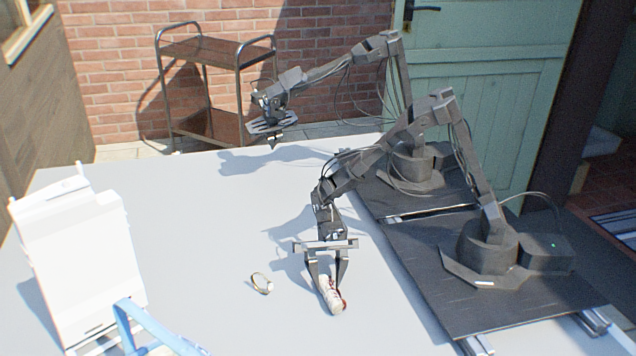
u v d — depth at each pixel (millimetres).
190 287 1088
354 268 1156
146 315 719
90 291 877
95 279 874
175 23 3122
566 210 2811
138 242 1220
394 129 985
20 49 1954
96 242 845
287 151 1666
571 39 2236
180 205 1366
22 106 1913
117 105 3274
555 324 1023
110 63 3123
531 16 2081
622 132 3674
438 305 998
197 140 3475
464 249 1078
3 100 1723
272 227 1288
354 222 1317
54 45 2556
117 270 900
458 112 920
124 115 3323
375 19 3521
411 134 927
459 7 1994
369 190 1376
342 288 1097
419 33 2018
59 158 2333
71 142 2614
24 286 1079
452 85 2188
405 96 1299
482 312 984
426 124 916
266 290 1085
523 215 2754
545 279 1075
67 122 2590
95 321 902
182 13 3101
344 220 1324
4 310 1018
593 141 3379
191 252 1192
